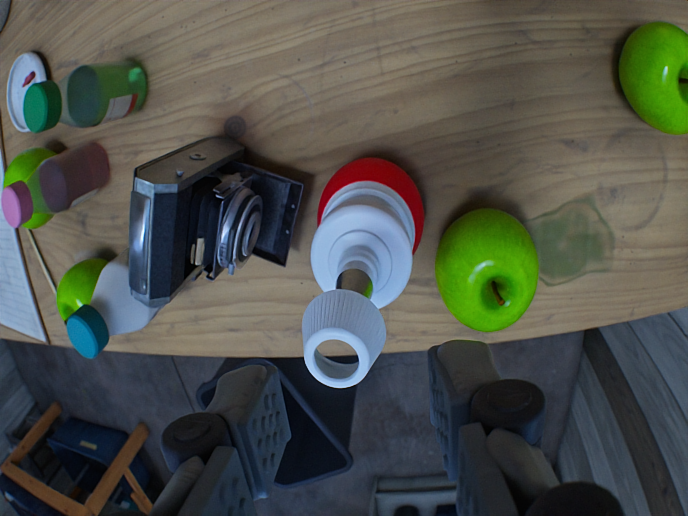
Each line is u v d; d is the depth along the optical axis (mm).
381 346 150
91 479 2097
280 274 342
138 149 327
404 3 244
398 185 238
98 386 1893
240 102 295
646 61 165
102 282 264
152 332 403
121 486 1798
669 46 147
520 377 1326
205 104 300
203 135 310
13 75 313
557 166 260
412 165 286
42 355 1969
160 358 1660
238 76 287
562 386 1304
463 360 69
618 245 267
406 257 204
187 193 221
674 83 154
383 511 1581
